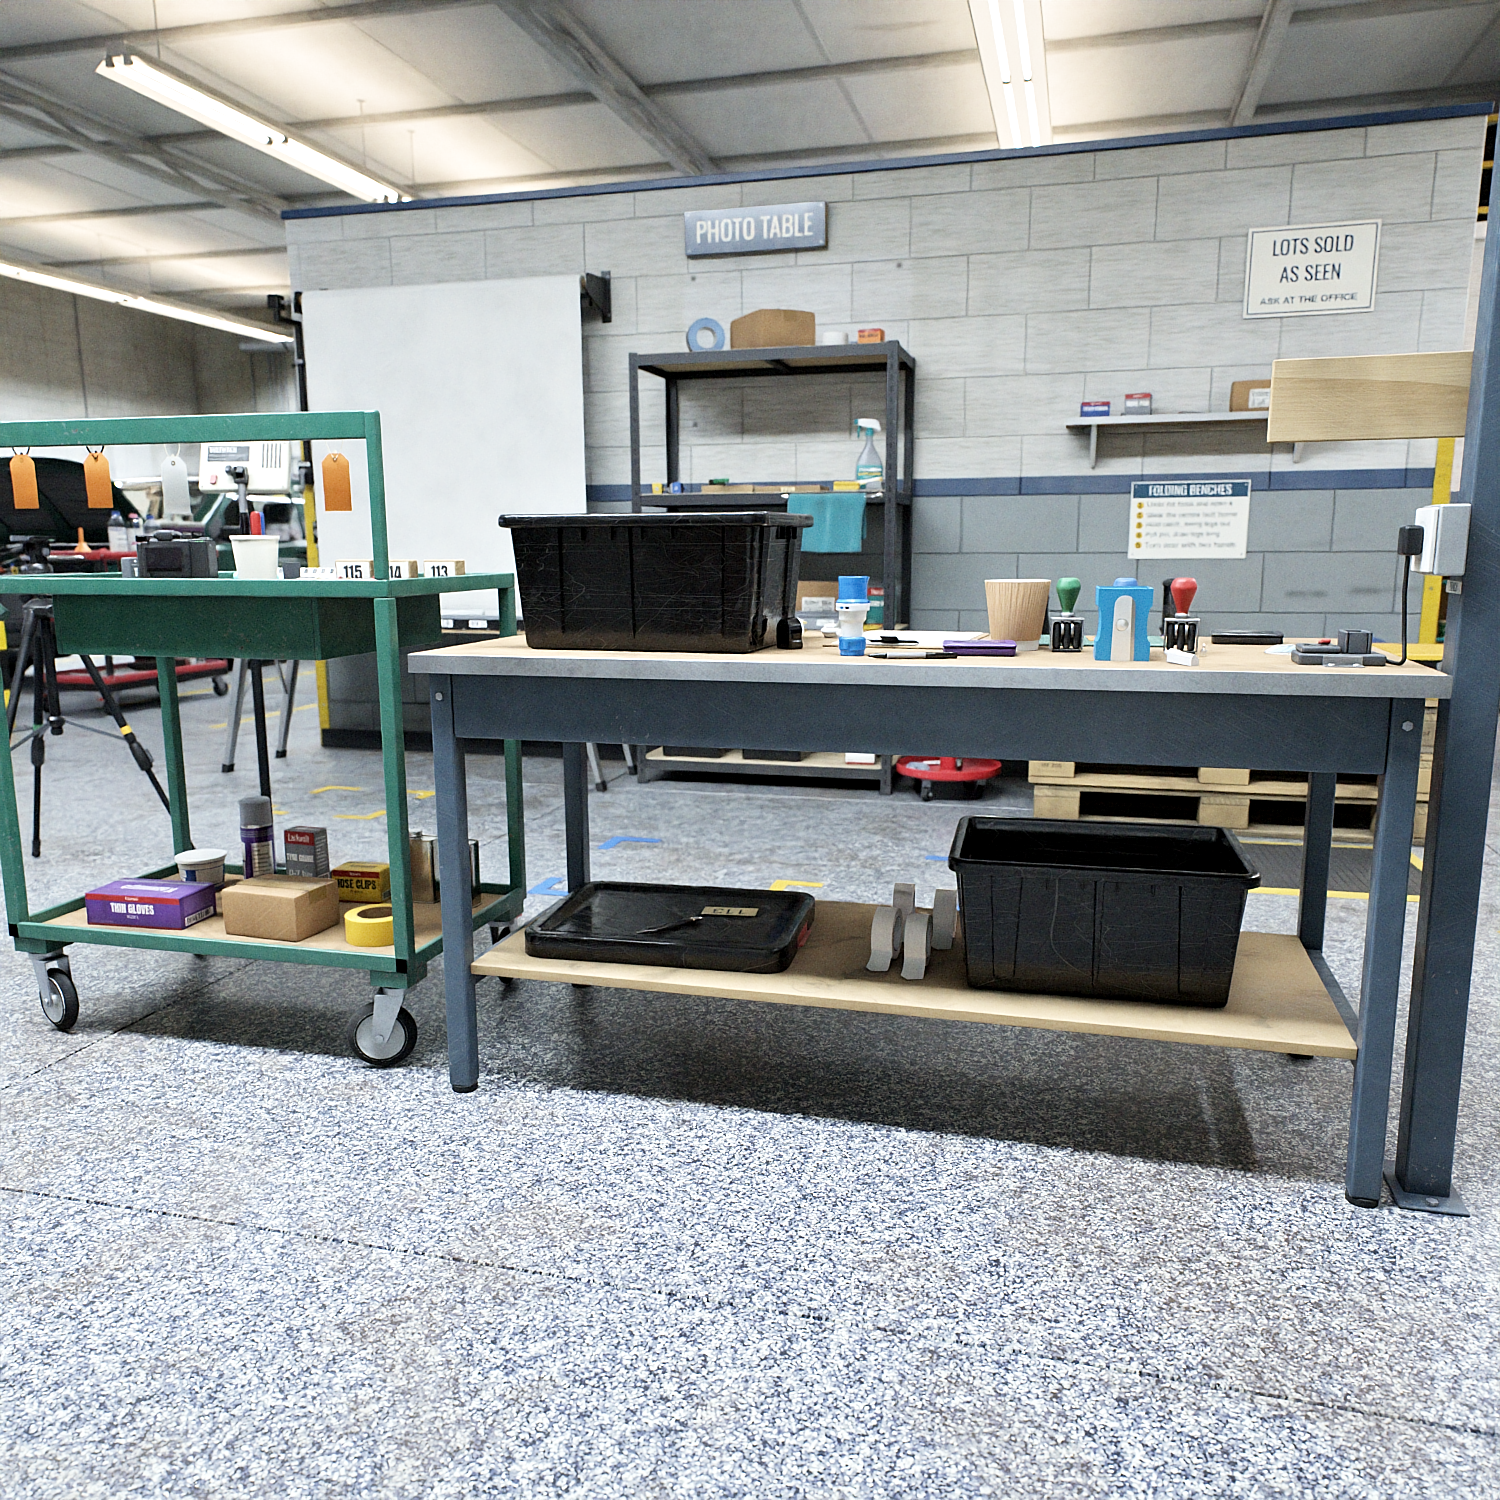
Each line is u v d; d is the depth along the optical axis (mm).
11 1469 1275
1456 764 1663
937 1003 1903
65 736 6070
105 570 7800
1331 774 2144
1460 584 1625
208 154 8966
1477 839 1672
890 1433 1311
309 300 5111
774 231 4734
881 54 7162
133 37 6843
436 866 2545
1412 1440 1303
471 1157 1899
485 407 4987
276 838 3954
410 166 9241
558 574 1982
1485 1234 1683
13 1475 1267
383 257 5217
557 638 2021
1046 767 4023
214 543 2526
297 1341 1468
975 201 4561
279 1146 1939
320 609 2116
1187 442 4511
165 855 3748
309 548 5547
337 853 3758
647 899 2343
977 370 4661
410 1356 1439
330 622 2146
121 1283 1587
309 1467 1271
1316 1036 1773
